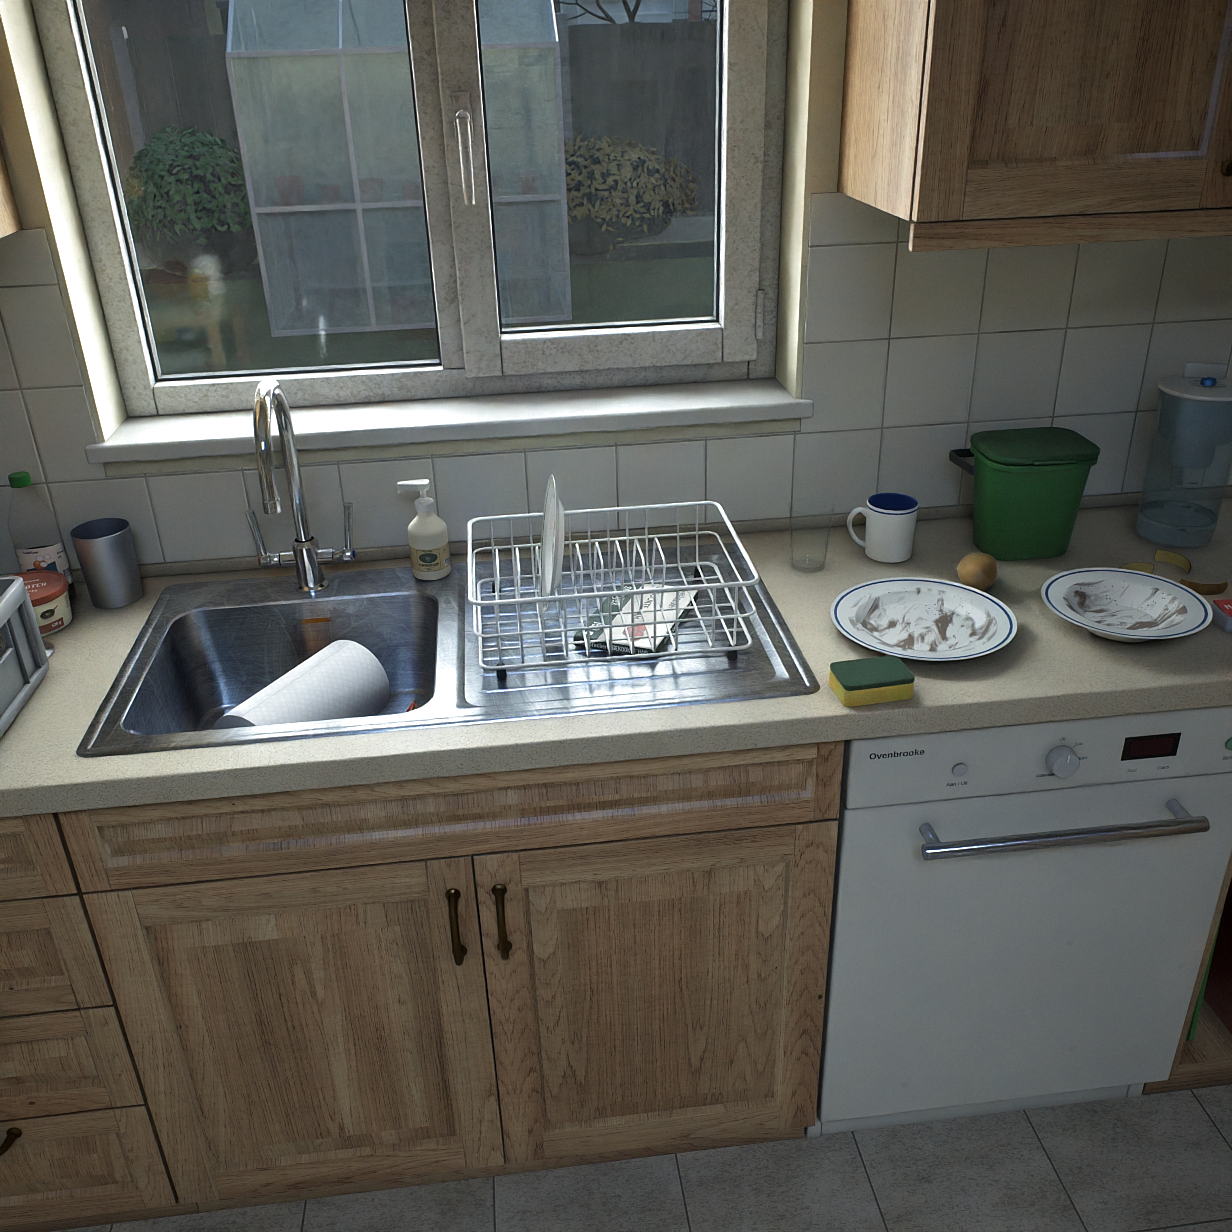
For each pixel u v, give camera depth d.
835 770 1.511
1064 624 1.639
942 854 1.522
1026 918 1.678
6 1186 1.680
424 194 1.811
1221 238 1.832
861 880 1.606
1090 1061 1.841
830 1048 1.755
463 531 1.906
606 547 1.929
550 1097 1.739
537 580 1.830
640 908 1.581
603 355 1.911
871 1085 1.804
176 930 1.510
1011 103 1.384
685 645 1.623
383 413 1.868
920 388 1.887
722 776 1.500
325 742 1.418
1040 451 1.759
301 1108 1.678
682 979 1.652
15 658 1.497
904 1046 1.772
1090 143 1.422
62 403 1.733
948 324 1.843
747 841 1.548
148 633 1.688
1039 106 1.390
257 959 1.541
